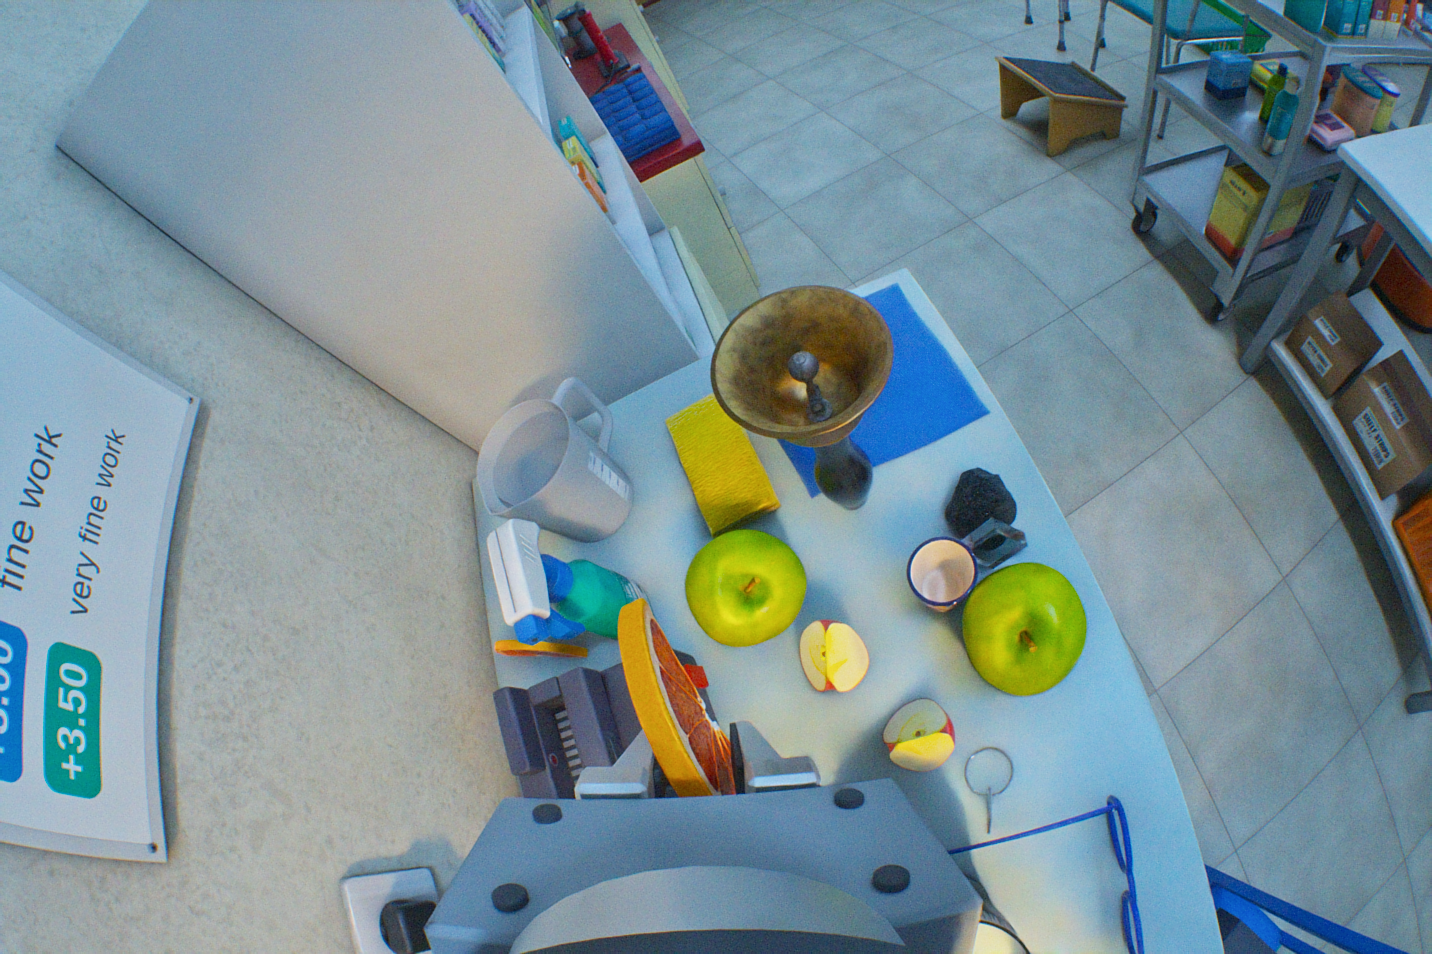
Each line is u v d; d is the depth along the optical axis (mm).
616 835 98
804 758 130
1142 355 1259
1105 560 1146
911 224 1643
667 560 537
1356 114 589
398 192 381
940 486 475
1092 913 313
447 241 440
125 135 212
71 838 124
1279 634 922
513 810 106
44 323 180
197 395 320
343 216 377
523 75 467
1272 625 936
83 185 208
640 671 158
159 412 274
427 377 568
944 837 377
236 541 325
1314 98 493
